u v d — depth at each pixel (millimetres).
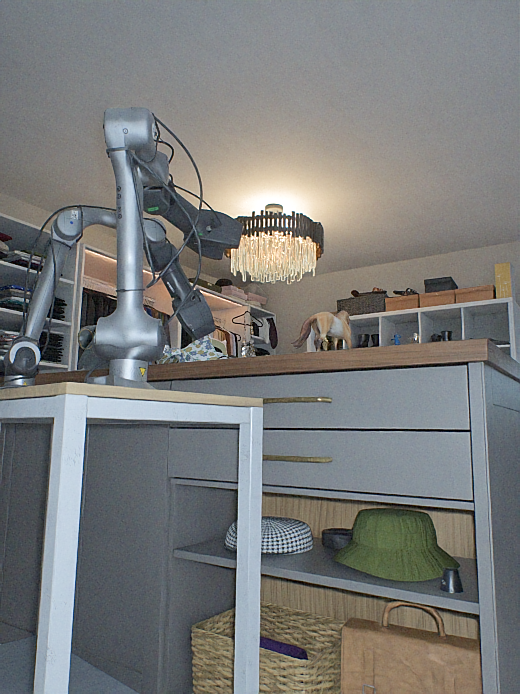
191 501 1354
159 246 1449
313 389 1110
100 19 2183
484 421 917
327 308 5500
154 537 1295
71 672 1064
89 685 1011
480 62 2397
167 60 2417
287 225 3570
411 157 3223
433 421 965
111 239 4610
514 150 3125
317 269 5437
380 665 1083
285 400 1098
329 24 2189
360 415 1044
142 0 2083
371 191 3680
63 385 692
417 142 3057
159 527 1291
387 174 3437
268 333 5498
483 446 912
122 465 1398
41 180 3598
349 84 2562
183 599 1303
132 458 1381
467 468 921
